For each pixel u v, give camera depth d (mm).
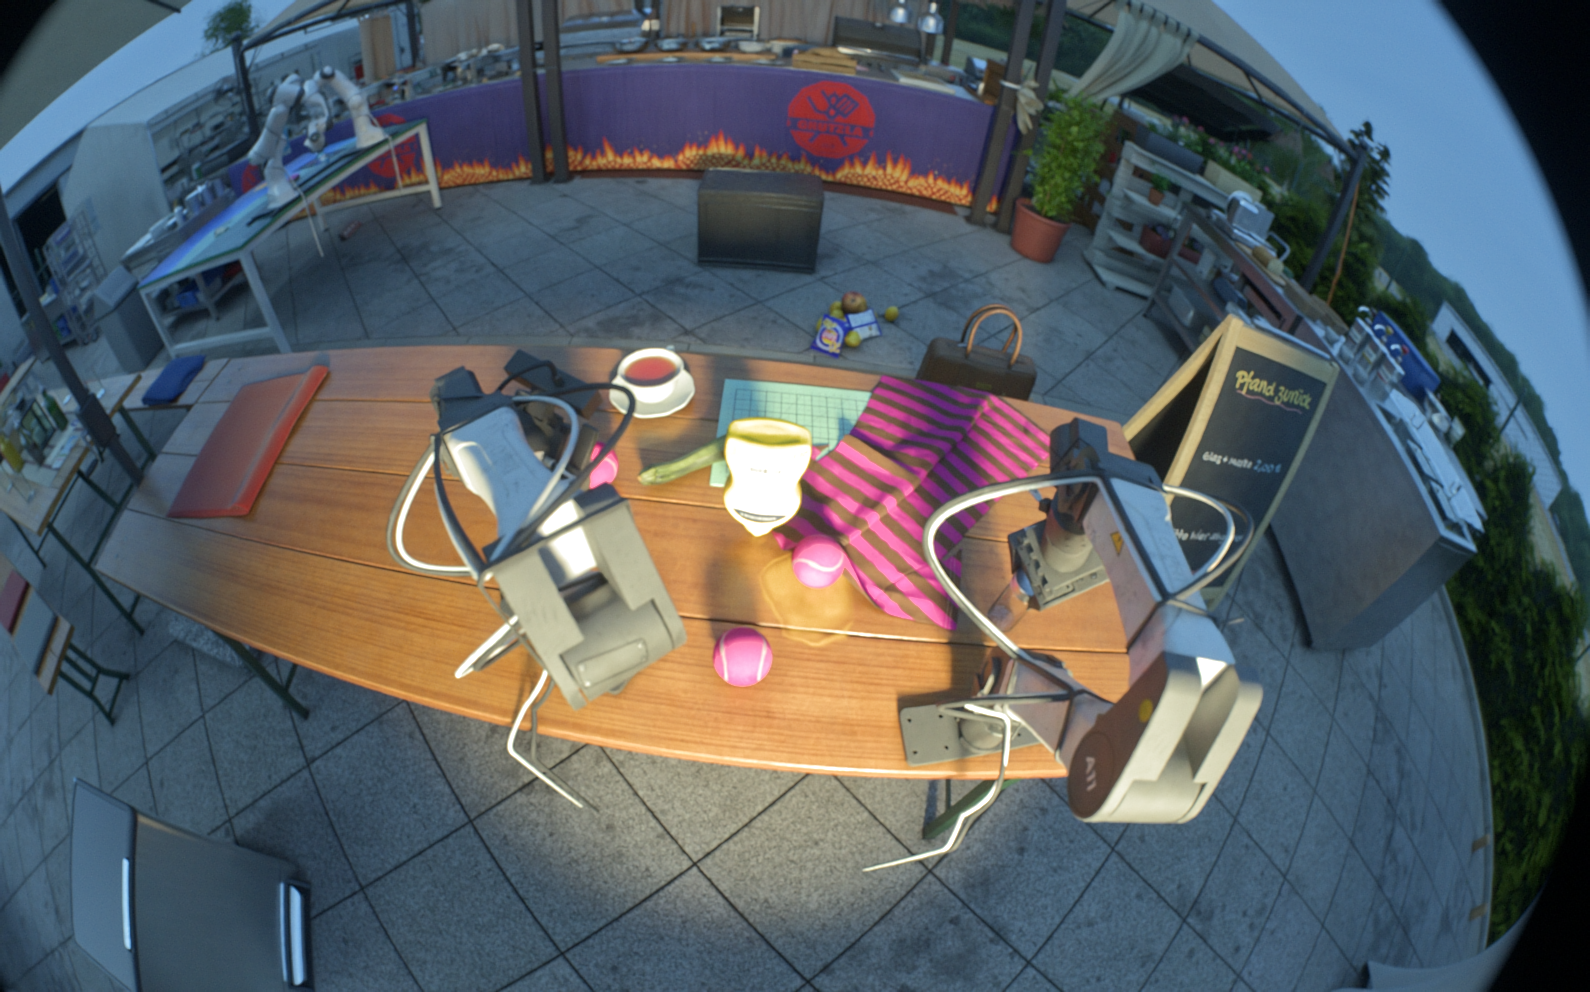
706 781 1303
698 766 1324
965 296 2715
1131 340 2691
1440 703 1241
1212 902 1015
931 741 615
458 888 1074
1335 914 832
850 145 3334
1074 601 746
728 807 1266
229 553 709
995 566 776
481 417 467
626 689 649
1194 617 282
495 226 3070
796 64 2892
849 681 669
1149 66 2032
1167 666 249
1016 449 920
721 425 908
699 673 667
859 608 729
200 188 2052
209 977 494
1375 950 629
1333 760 1217
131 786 951
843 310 2381
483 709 618
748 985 1003
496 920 1041
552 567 361
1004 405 989
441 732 1312
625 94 3125
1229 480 1115
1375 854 913
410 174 3461
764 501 697
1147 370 2520
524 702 629
